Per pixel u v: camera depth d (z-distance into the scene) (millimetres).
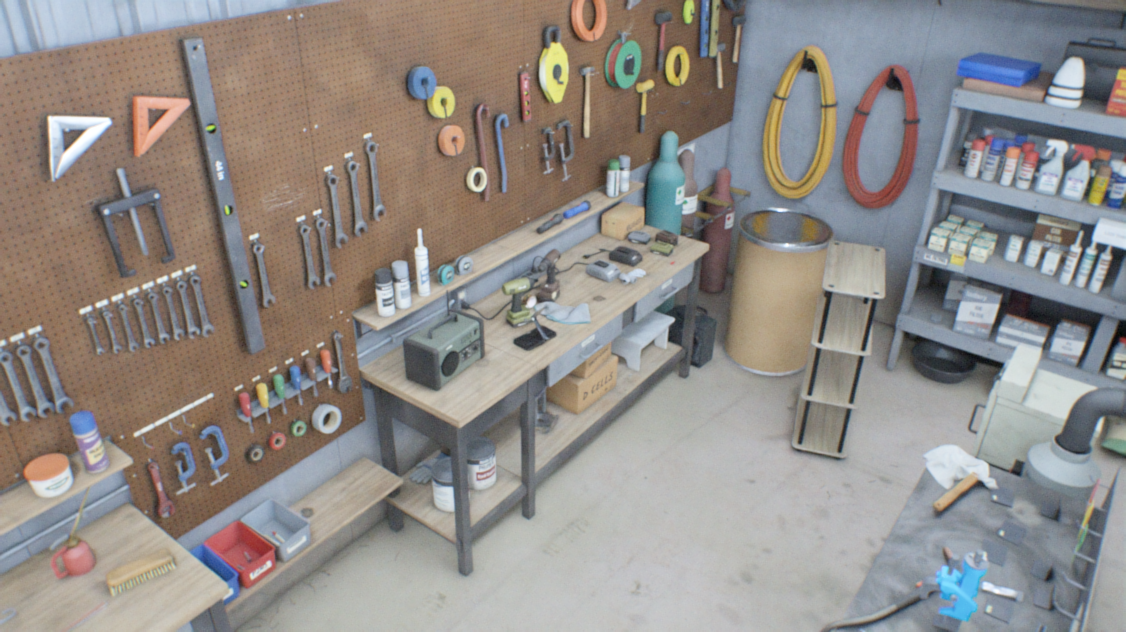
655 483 4341
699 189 5831
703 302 6048
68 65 2243
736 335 5266
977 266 4677
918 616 2556
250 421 3122
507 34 3662
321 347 3343
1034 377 3559
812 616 3604
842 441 4467
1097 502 4256
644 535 4014
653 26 4624
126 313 2611
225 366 2987
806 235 4933
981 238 4762
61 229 2366
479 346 3625
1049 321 5056
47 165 2280
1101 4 4209
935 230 4804
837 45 5250
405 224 3516
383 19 3078
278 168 2909
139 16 2479
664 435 4692
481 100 3660
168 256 2617
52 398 2497
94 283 2495
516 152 3978
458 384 3503
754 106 5758
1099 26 4371
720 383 5151
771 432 4732
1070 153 4694
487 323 3945
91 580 2542
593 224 4812
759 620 3582
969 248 4825
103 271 2507
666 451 4570
